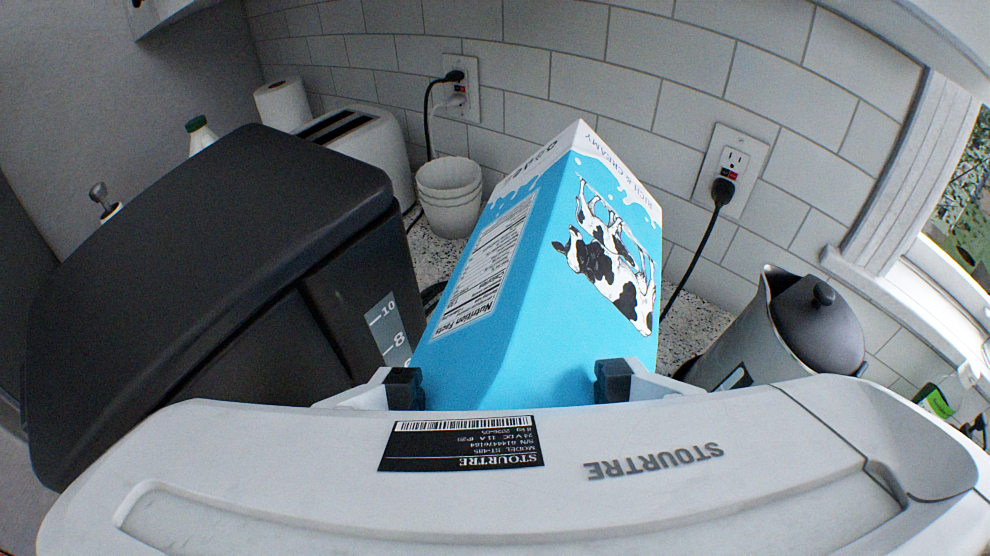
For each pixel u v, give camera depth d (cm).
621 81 41.1
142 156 70.9
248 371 15.6
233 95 85.7
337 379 21.5
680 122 39.9
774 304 26.4
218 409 8.3
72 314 13.2
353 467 6.4
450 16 47.7
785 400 6.8
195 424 7.5
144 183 74.8
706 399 7.6
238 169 20.1
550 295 13.3
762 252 43.0
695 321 52.1
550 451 6.6
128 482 5.0
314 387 20.0
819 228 35.0
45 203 50.0
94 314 13.1
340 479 6.0
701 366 37.7
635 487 5.4
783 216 37.9
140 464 5.7
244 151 21.8
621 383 11.4
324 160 19.5
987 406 19.8
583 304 14.3
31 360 11.2
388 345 24.1
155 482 5.4
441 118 63.9
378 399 11.7
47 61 34.0
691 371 40.4
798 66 25.8
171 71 66.2
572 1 36.9
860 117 23.7
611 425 7.2
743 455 5.5
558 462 6.3
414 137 71.5
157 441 6.6
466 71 52.9
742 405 7.0
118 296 13.8
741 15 26.3
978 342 22.4
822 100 26.1
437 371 14.7
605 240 16.8
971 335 23.5
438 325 17.8
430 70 57.5
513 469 6.2
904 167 21.8
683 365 45.1
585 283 14.8
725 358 32.6
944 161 17.5
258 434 7.3
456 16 47.2
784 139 32.2
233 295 13.6
